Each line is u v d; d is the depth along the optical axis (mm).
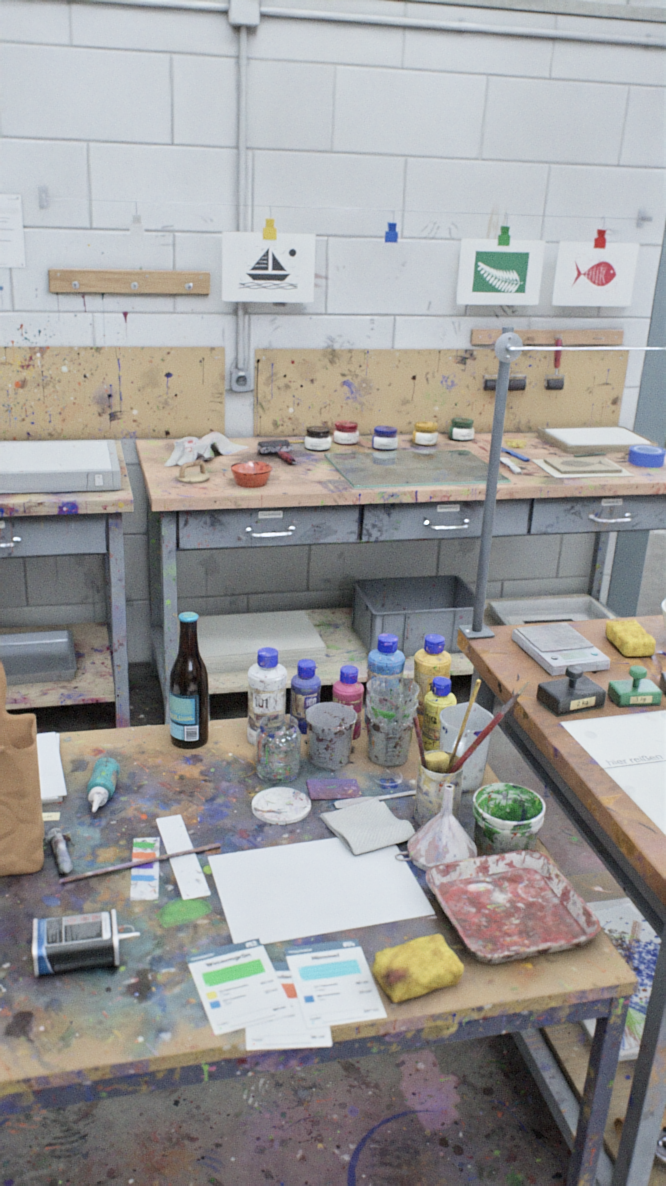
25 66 3028
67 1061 1265
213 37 3115
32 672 3310
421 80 3302
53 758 1863
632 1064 1975
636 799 1627
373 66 3255
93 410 3444
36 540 2949
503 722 2188
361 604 3605
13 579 3603
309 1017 1345
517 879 1620
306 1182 1949
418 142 3372
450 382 3706
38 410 3402
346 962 1440
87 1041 1295
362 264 3478
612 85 3453
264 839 1690
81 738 1950
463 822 1757
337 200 3380
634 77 3458
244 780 1845
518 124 3426
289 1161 1988
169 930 1484
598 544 4029
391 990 1367
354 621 3709
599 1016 1449
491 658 2066
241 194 3282
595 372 3826
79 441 3223
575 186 3550
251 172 3289
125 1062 1269
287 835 1702
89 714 3505
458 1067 2212
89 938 1395
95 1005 1349
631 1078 1945
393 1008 1367
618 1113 1872
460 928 1470
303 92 3233
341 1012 1355
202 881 1584
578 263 3584
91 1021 1324
